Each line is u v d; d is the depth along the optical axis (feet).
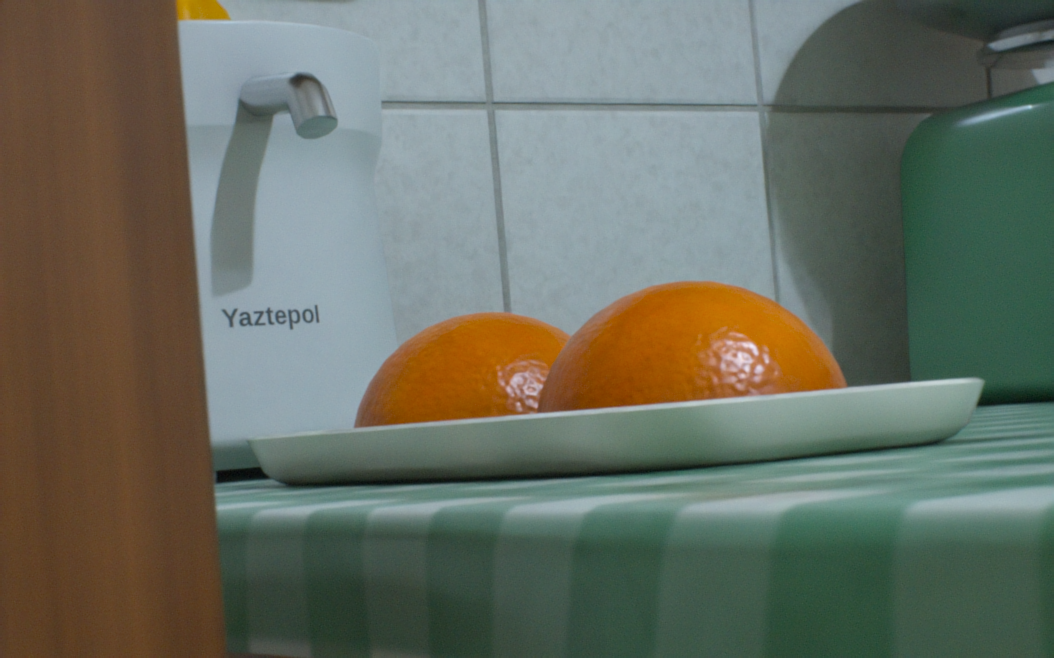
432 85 3.025
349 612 1.240
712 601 0.936
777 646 0.897
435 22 3.037
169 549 0.860
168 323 0.868
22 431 0.828
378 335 2.330
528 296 3.083
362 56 2.346
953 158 3.155
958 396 1.536
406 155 2.993
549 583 1.048
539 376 1.779
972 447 1.423
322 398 2.232
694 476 1.317
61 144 0.848
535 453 1.495
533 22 3.127
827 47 3.427
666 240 3.223
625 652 0.983
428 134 3.015
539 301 3.092
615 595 0.997
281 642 1.310
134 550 0.851
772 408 1.439
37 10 0.846
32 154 0.840
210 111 2.194
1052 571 0.781
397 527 1.193
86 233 0.850
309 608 1.281
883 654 0.848
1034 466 1.071
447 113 3.035
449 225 3.021
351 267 2.300
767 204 3.340
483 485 1.460
